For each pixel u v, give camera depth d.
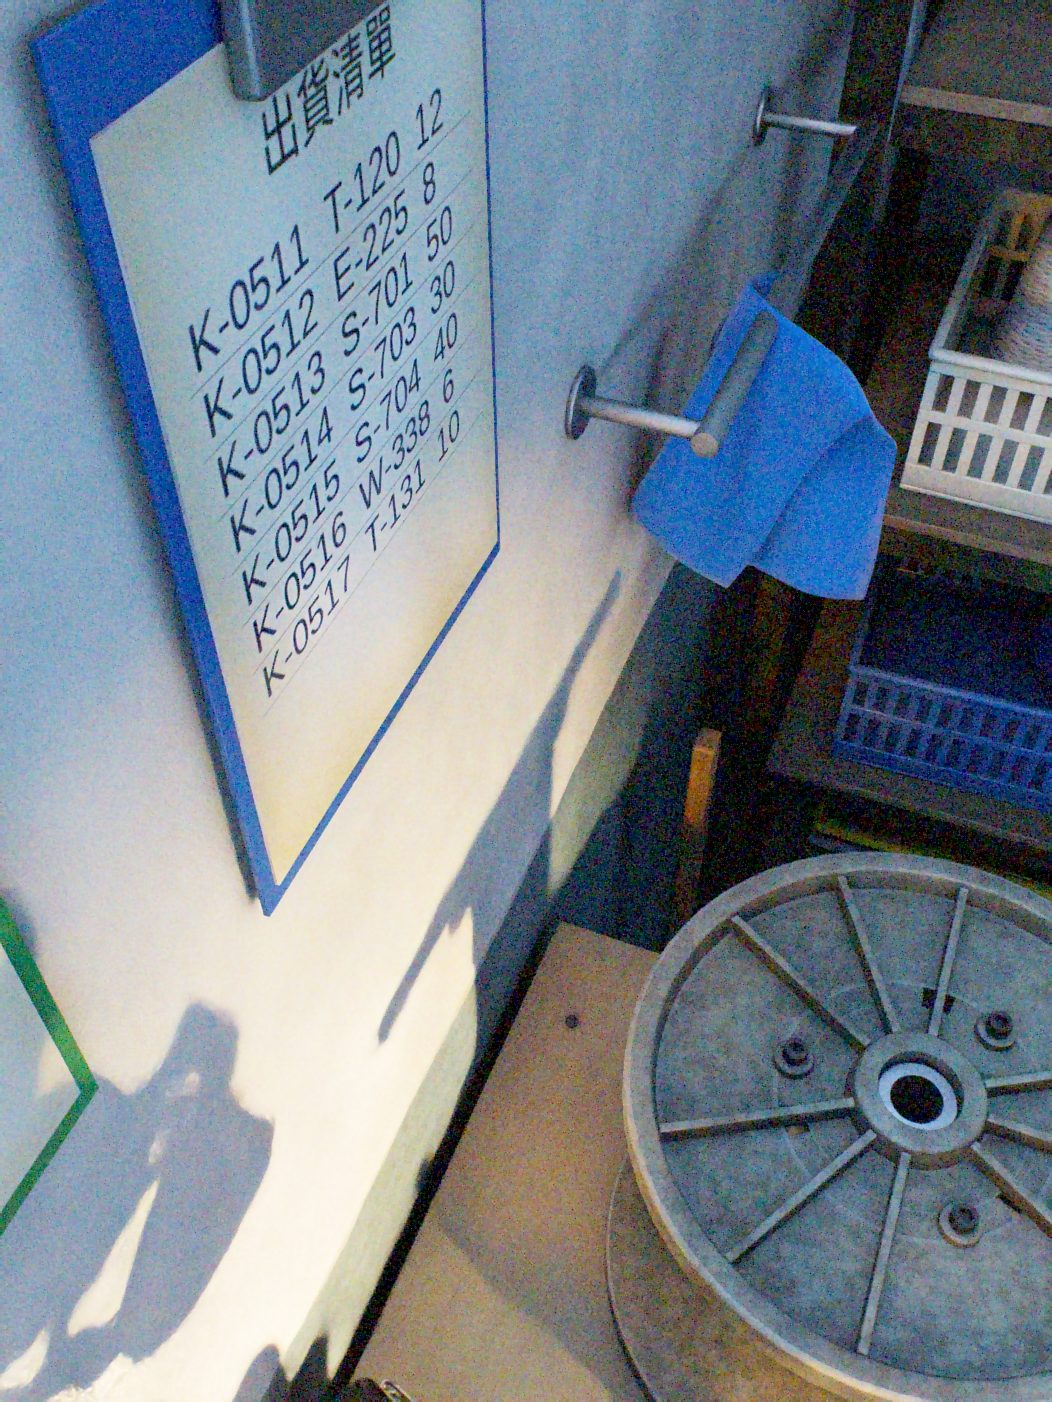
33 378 0.310
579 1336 0.834
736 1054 0.712
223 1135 0.546
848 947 0.756
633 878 1.420
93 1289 0.472
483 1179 0.902
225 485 0.385
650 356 0.856
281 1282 0.671
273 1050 0.572
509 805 0.836
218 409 0.371
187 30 0.316
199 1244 0.554
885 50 0.960
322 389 0.425
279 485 0.416
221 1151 0.549
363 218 0.419
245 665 0.427
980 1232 0.643
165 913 0.444
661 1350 0.808
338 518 0.462
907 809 1.506
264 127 0.354
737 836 1.644
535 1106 0.937
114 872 0.406
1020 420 1.330
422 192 0.454
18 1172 0.381
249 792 0.459
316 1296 0.737
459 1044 0.888
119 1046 0.440
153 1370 0.545
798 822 1.957
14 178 0.286
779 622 1.376
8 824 0.349
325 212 0.396
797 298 1.370
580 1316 0.842
